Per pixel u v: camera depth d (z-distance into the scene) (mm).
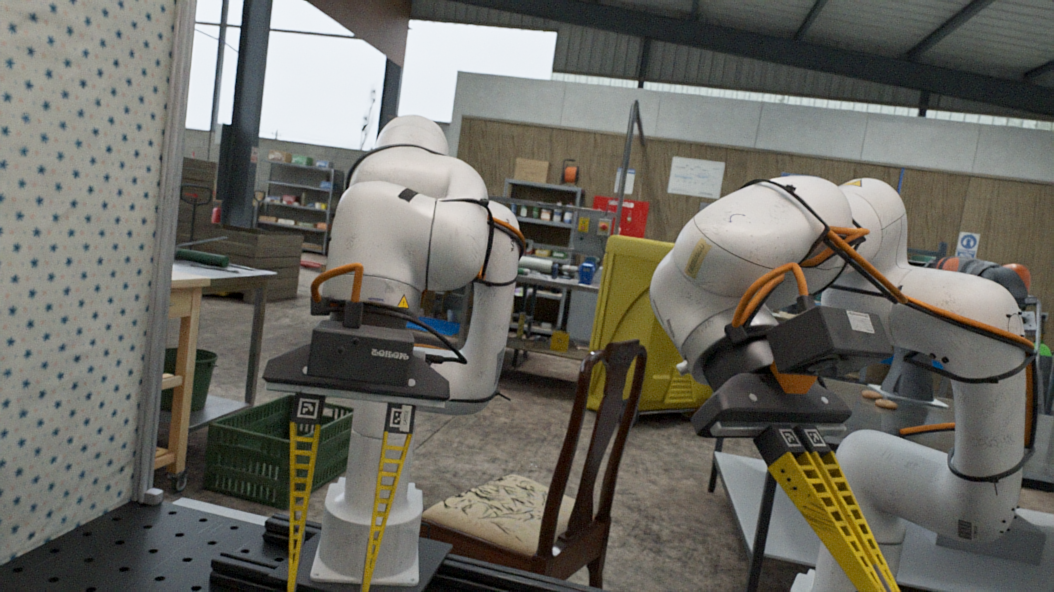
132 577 840
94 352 918
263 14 10229
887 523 740
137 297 980
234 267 3397
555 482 1698
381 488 513
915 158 7651
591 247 5943
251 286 3268
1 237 762
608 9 14315
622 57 14427
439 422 4292
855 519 455
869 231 578
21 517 846
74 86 823
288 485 2801
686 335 534
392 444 841
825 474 466
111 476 986
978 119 13196
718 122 8044
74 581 816
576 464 3878
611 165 8305
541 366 6465
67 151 828
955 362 610
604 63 14553
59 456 888
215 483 2888
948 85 13142
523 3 14659
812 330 445
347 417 3228
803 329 451
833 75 13634
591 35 14525
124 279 951
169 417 3069
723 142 8048
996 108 13104
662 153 8176
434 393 527
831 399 518
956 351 605
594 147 8332
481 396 843
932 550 2769
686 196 8154
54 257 833
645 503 3446
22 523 849
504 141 8548
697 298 530
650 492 3607
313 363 446
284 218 15956
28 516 856
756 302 503
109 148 889
